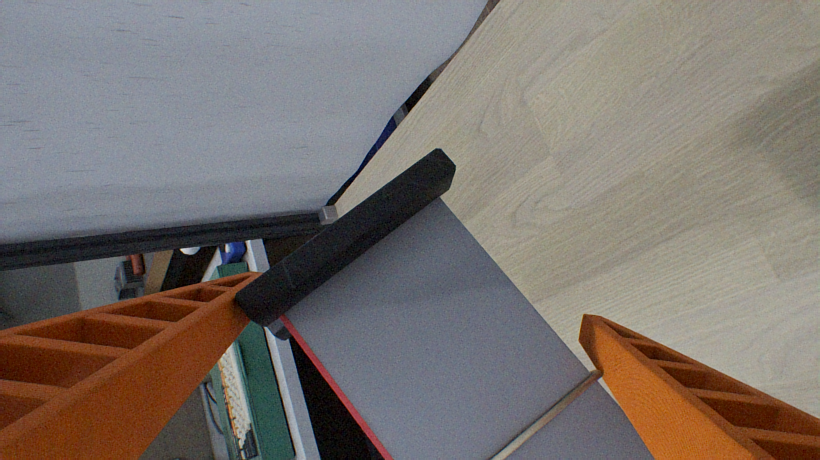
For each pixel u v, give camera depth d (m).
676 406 0.083
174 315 0.096
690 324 0.331
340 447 1.655
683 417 0.080
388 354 0.113
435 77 1.698
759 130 0.288
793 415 0.081
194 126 0.474
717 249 0.313
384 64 0.471
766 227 0.290
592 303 0.389
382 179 0.604
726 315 0.313
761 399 0.085
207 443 1.492
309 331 0.113
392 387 0.111
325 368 0.111
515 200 0.440
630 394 0.099
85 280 1.499
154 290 1.393
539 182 0.417
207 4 0.344
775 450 0.070
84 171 0.475
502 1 0.427
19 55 0.339
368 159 1.745
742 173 0.297
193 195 0.584
